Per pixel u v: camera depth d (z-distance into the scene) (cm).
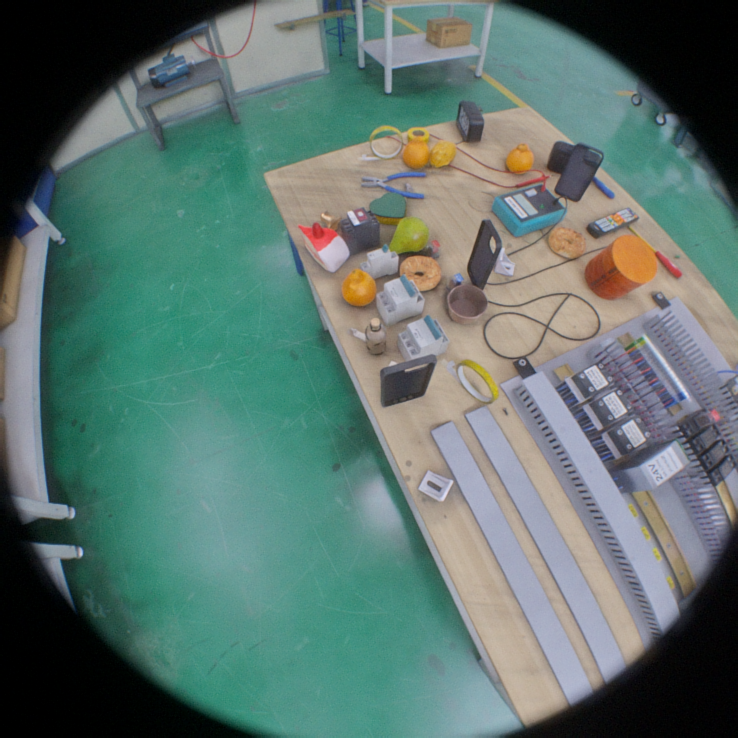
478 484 55.8
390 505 131.3
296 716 101.2
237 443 141.4
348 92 248.2
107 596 115.9
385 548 125.2
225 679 106.0
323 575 121.6
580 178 77.9
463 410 61.7
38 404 131.6
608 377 55.8
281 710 102.0
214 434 143.0
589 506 52.6
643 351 61.7
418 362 47.3
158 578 120.0
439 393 63.1
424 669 108.4
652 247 76.2
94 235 192.7
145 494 132.8
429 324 60.0
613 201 83.7
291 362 155.9
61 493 131.8
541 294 71.6
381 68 265.2
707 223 193.9
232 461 138.4
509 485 55.6
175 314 167.3
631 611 47.3
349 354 66.4
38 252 164.1
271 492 133.5
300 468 137.2
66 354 159.4
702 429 57.4
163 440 141.9
